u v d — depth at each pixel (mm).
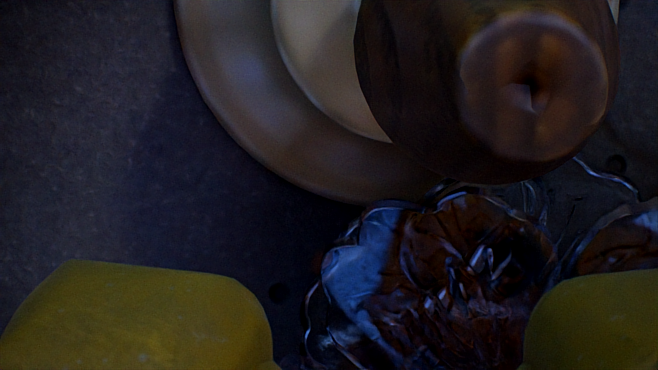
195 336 85
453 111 120
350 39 217
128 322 85
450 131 124
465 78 117
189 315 86
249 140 272
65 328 85
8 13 274
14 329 86
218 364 86
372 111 143
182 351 84
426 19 127
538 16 117
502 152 119
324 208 281
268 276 283
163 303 87
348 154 262
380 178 269
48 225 282
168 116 278
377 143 248
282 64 233
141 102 277
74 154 279
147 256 283
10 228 282
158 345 84
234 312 89
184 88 277
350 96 222
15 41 275
